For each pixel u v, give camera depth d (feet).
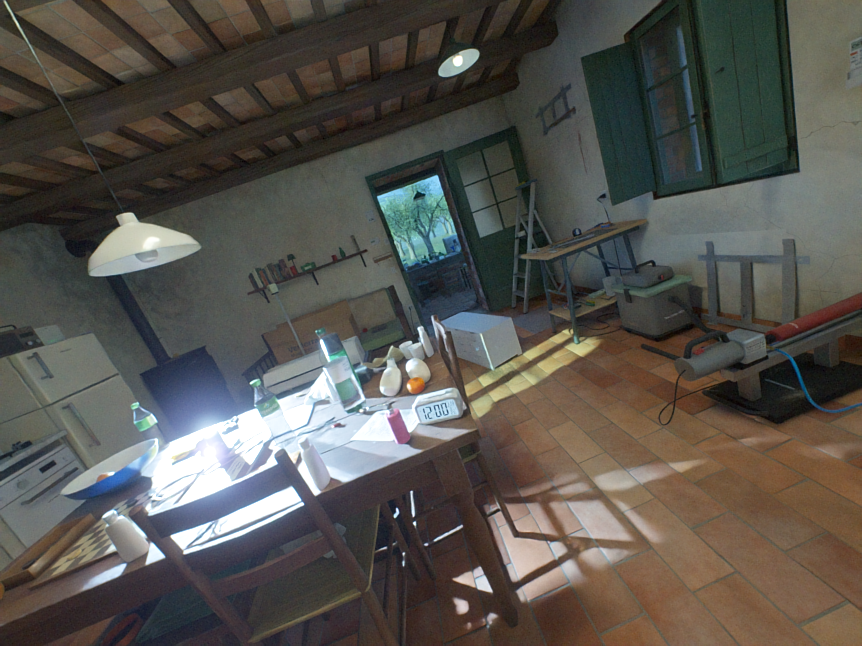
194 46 5.720
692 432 4.967
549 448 5.676
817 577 3.016
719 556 3.420
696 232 7.323
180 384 11.451
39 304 9.271
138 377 11.485
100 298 11.199
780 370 5.299
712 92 4.954
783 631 2.772
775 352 4.846
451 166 13.047
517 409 7.073
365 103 8.925
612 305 10.611
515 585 3.827
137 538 2.666
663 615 3.131
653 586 3.366
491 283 14.199
